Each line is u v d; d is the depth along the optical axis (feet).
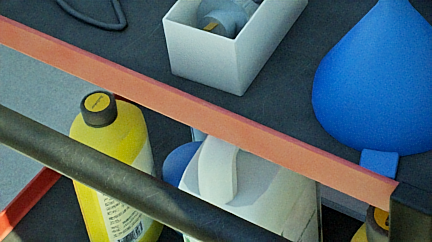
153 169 3.522
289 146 2.324
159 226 3.658
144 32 2.699
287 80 2.539
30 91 6.631
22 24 2.649
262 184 2.908
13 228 3.786
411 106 2.311
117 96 4.077
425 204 2.125
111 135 3.248
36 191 3.855
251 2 2.651
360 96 2.333
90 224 3.450
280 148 2.348
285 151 2.344
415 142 2.333
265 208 2.899
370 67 2.310
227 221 2.161
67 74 6.696
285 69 2.564
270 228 2.963
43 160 2.365
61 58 2.626
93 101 3.242
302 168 2.349
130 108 3.332
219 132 2.442
